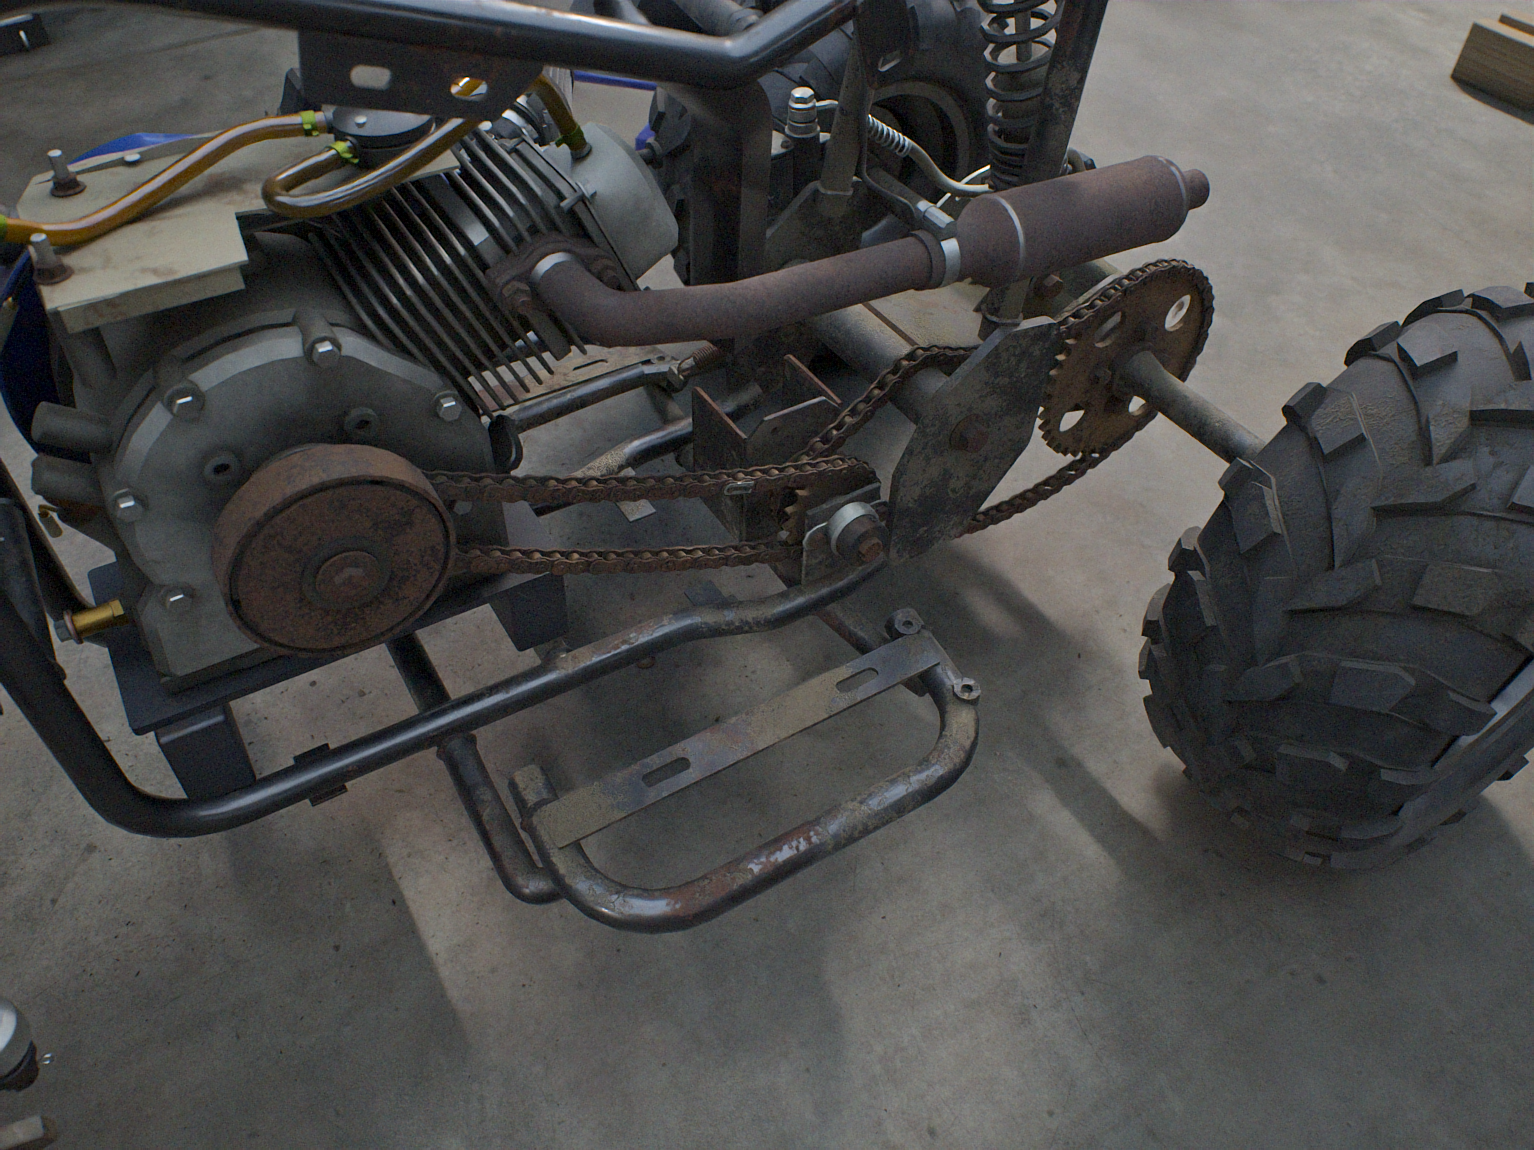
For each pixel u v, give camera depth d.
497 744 0.857
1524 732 0.756
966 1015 0.720
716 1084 0.688
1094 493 1.067
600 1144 0.662
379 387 0.533
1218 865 0.798
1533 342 0.573
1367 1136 0.671
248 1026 0.704
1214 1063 0.701
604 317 0.513
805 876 0.786
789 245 0.829
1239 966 0.746
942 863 0.795
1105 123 1.619
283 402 0.511
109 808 0.571
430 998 0.720
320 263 0.565
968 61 0.993
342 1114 0.670
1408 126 1.646
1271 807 0.660
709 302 0.516
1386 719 0.581
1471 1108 0.682
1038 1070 0.697
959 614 0.958
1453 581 0.545
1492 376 0.577
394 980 0.728
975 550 1.011
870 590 0.975
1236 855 0.803
